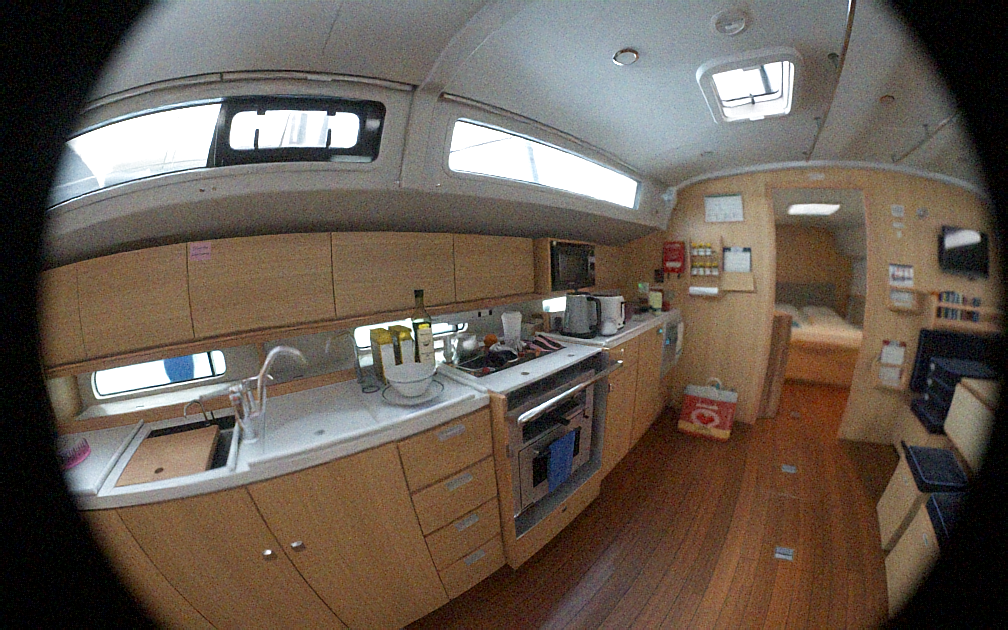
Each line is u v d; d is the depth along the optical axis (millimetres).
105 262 259
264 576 316
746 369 1846
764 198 1582
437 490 680
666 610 633
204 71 272
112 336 294
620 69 761
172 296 475
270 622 275
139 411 325
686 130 1184
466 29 532
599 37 605
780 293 3685
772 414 1816
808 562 550
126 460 186
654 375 1830
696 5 402
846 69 354
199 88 304
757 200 1625
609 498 1360
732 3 348
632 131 1224
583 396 1180
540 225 1552
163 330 452
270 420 548
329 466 480
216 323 597
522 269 1554
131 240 344
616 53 672
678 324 1991
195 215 477
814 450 1248
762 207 1608
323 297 868
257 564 313
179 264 486
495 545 857
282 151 589
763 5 306
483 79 762
